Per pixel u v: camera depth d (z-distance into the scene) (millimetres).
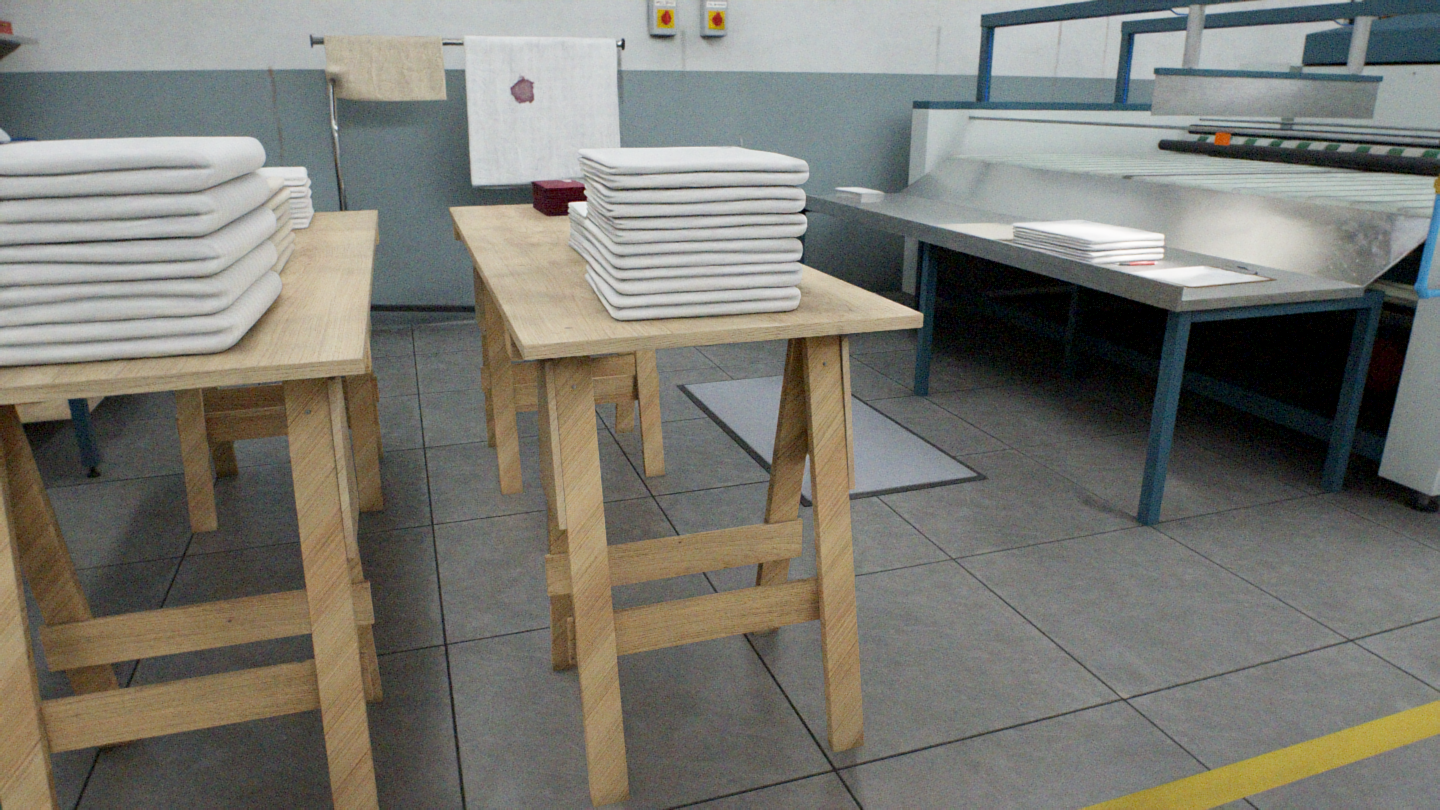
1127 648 1915
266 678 1341
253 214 1388
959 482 2739
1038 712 1715
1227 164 4253
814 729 1671
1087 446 3032
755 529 1799
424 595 2116
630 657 1886
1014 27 5199
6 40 3351
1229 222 2960
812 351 1555
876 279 5392
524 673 1832
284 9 4056
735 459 2918
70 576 1410
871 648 1919
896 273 5422
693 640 1558
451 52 4326
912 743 1634
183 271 1138
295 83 4157
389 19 4202
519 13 4369
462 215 2574
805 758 1597
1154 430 2402
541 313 1413
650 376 2768
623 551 1722
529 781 1540
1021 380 3738
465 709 1721
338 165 3752
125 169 1106
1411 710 1705
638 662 1870
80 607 1443
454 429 3172
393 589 2141
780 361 3998
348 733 1361
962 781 1541
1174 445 3041
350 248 2019
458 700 1747
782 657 1888
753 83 4824
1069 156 4684
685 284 1369
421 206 4486
